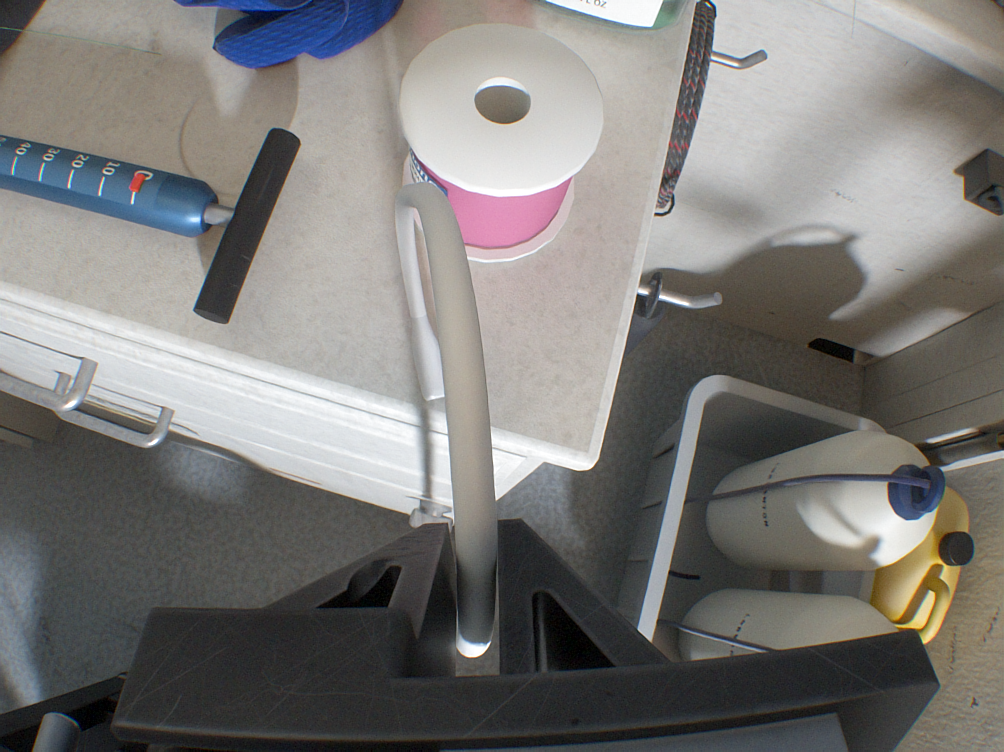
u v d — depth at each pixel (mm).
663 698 67
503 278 326
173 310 307
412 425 340
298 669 72
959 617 976
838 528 720
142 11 343
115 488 1085
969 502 1042
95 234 311
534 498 1153
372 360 311
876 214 824
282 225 321
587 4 347
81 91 328
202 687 70
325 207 325
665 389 1218
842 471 723
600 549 1144
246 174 325
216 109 332
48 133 321
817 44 602
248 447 672
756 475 925
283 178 312
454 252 121
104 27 338
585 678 69
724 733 66
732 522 962
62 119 323
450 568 123
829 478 723
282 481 1118
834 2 515
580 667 110
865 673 66
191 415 530
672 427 1086
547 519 1147
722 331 1254
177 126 328
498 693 69
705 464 1189
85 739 803
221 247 296
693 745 65
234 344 306
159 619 77
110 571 1053
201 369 340
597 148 347
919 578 921
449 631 114
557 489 1160
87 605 1035
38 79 328
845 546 723
